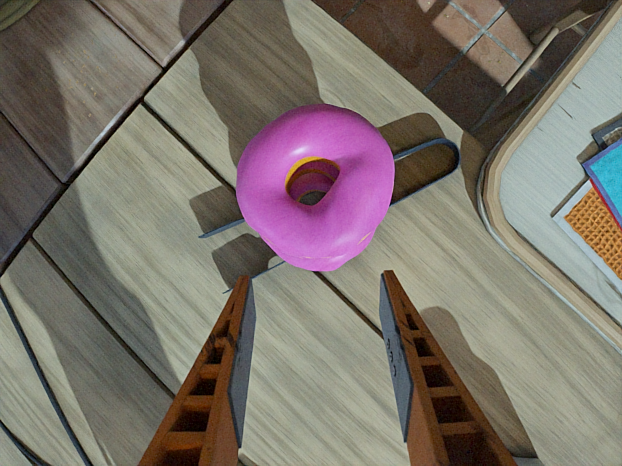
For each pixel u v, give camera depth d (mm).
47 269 462
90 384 454
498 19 1136
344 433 422
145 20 453
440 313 414
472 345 410
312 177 374
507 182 395
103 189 455
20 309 465
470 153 413
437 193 416
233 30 442
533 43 1124
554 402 400
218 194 440
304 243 293
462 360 411
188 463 116
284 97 434
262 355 433
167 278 445
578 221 384
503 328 407
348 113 299
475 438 113
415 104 420
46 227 463
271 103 436
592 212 383
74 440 450
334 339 425
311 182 376
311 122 298
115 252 452
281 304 431
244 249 436
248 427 433
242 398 148
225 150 440
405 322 153
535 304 404
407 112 420
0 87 474
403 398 140
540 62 1122
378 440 419
